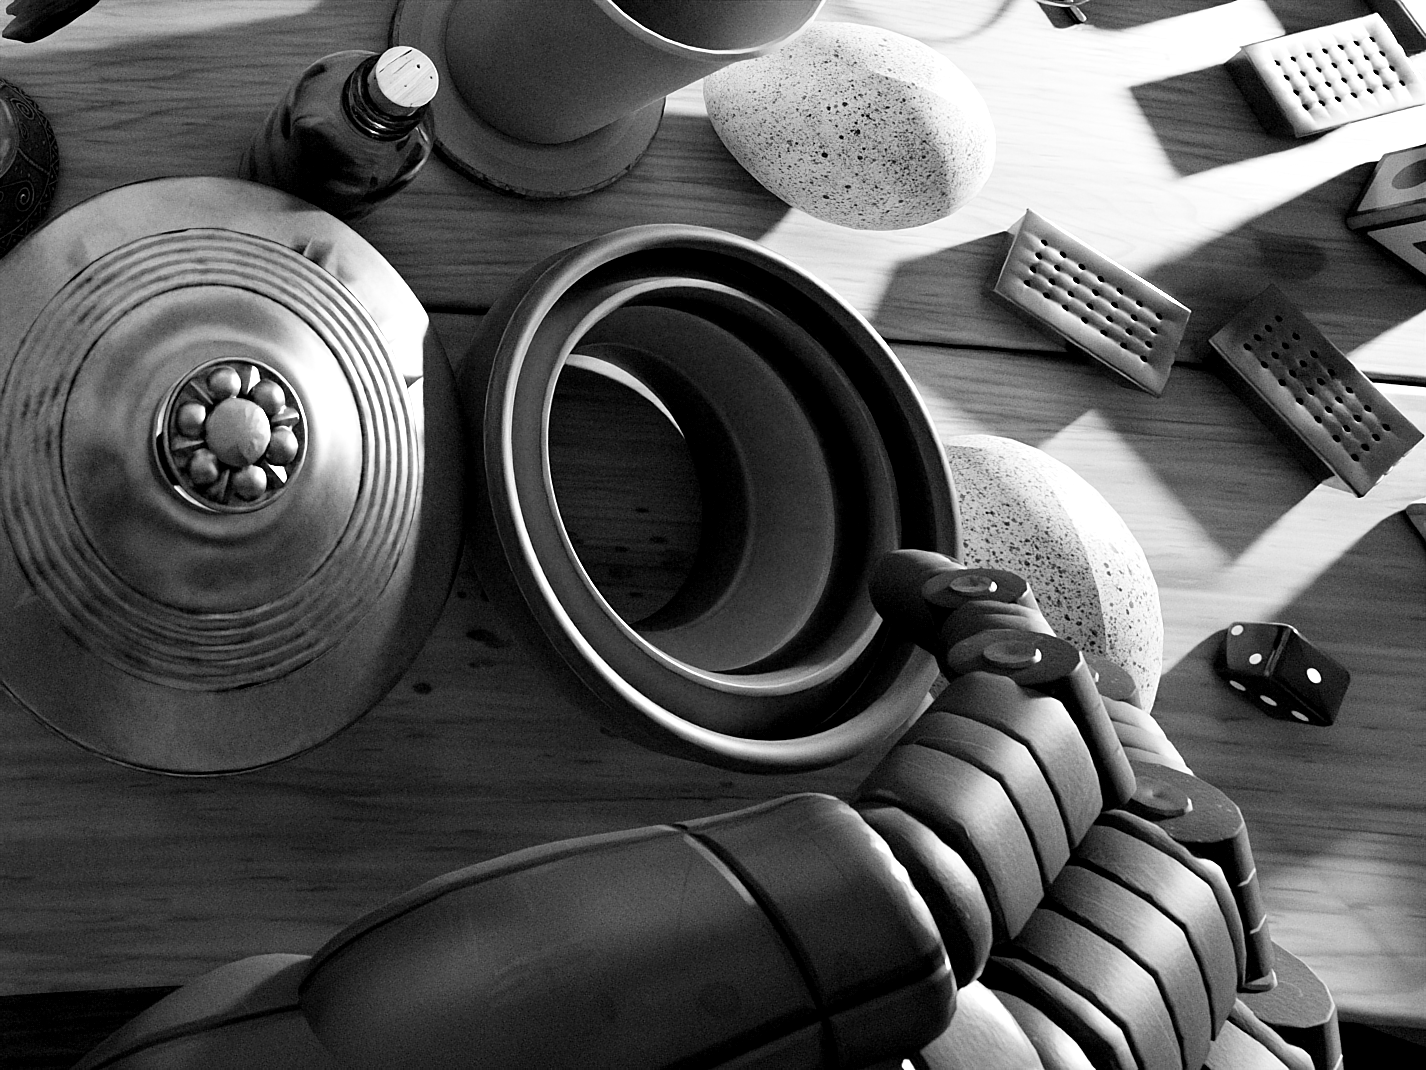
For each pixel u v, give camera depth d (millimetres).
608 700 317
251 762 302
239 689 301
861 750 327
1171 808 182
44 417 310
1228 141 485
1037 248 445
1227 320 454
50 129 404
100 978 342
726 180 446
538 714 379
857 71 403
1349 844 411
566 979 143
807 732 345
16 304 322
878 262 446
